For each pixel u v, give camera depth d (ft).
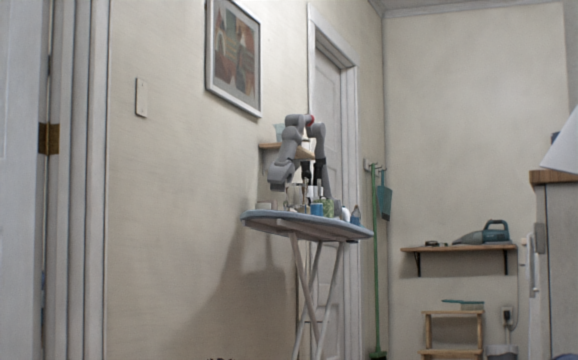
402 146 20.297
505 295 19.148
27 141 8.140
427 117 20.186
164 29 9.762
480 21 20.040
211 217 10.753
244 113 11.979
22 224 8.055
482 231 18.935
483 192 19.571
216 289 10.789
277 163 11.485
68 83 8.183
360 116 18.019
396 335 19.822
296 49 14.345
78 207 8.030
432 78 20.253
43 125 8.179
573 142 3.538
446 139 19.983
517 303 19.043
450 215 19.751
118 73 8.733
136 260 8.905
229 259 11.229
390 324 19.895
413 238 19.962
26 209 8.053
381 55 20.588
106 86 8.372
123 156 8.755
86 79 8.165
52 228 8.095
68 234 8.010
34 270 7.949
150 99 9.366
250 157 12.118
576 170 3.461
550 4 19.558
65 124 8.139
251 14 12.224
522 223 19.212
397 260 20.020
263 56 12.814
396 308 19.896
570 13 5.023
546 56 19.458
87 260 7.957
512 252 19.210
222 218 11.078
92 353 7.894
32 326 7.873
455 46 20.164
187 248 10.063
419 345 19.629
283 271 13.195
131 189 8.879
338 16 17.023
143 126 9.188
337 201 12.709
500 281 19.220
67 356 7.883
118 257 8.563
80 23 8.263
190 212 10.187
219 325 10.822
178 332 9.733
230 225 11.317
